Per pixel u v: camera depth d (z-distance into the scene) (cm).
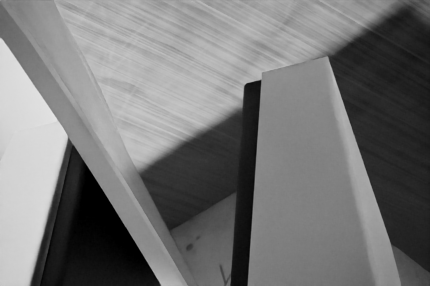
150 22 29.9
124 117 32.5
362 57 32.9
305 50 32.1
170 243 9.9
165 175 34.9
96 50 30.2
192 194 35.9
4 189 11.5
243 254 9.9
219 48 31.3
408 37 32.7
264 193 10.2
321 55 32.4
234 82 32.4
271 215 10.0
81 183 11.4
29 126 19.3
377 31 32.2
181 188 35.5
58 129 12.0
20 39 7.5
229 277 35.1
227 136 34.1
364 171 11.9
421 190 38.6
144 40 30.4
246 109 11.4
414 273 41.0
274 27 31.1
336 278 9.2
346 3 31.1
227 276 35.2
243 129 11.2
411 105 35.1
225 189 36.1
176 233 36.8
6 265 10.6
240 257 9.9
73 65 10.0
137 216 8.3
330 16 31.3
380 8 31.5
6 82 19.2
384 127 35.6
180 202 36.0
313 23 31.4
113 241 11.8
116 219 12.0
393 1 31.4
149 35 30.3
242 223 10.2
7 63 18.8
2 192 11.5
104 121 10.0
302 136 10.7
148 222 8.3
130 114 32.4
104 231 11.6
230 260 35.3
